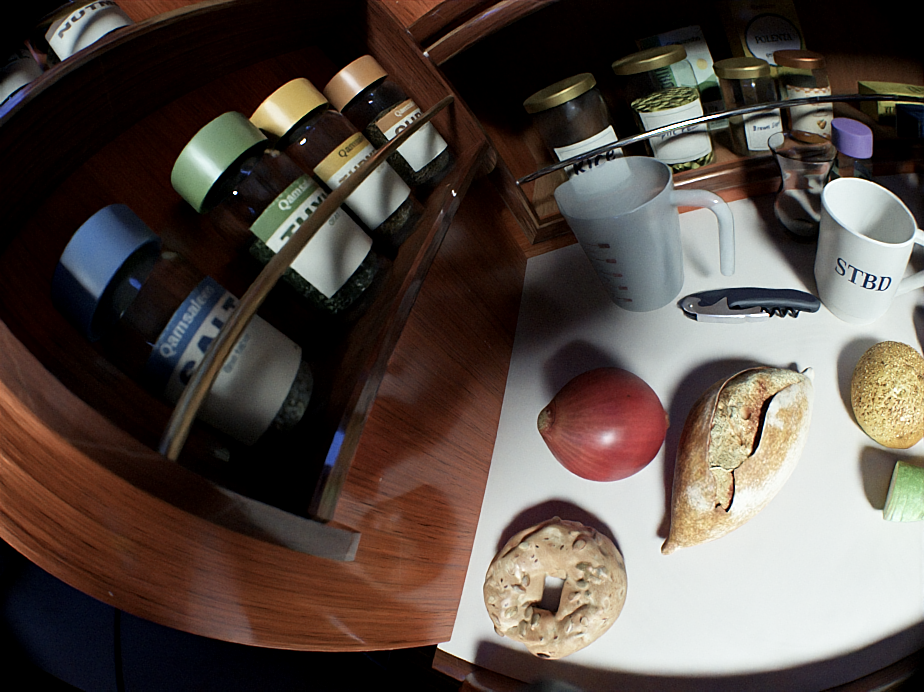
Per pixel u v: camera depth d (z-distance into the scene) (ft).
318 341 0.488
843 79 0.498
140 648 1.022
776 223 0.673
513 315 1.099
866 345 0.365
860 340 0.381
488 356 0.922
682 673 0.297
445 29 0.619
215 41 0.225
